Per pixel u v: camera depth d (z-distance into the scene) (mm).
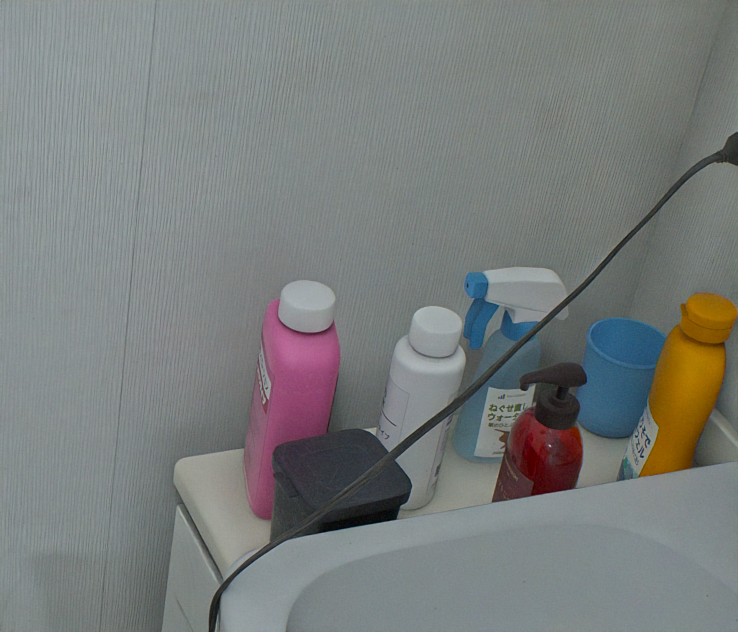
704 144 1404
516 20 1301
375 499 1233
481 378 1109
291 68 1265
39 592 1533
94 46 1203
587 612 1258
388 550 1198
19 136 1230
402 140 1339
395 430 1334
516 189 1407
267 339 1294
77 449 1438
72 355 1373
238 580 1158
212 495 1379
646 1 1327
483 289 1330
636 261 1503
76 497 1473
